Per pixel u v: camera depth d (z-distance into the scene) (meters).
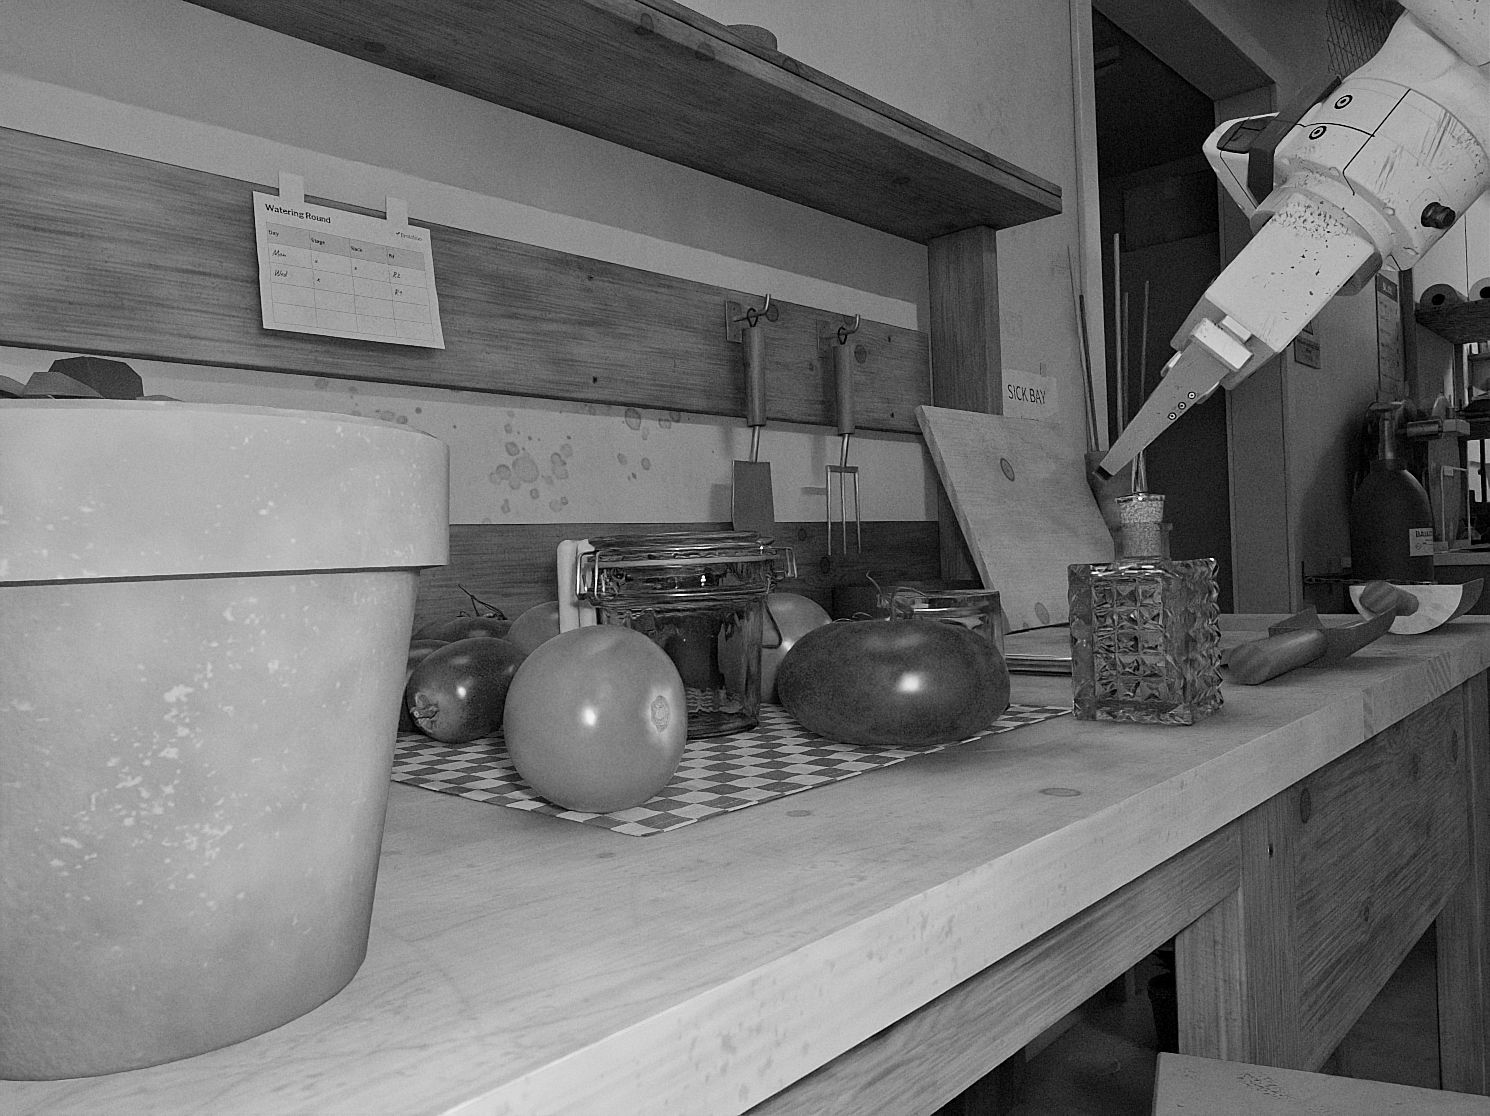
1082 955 0.414
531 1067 0.194
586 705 0.357
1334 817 0.690
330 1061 0.200
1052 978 0.396
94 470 0.176
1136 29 2.357
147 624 0.187
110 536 0.178
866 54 1.426
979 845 0.326
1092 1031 1.709
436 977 0.238
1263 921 0.568
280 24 0.830
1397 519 2.646
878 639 0.457
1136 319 3.050
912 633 0.455
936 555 1.475
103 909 0.192
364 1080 0.192
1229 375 0.514
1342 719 0.580
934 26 1.551
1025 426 1.241
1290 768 0.512
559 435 1.039
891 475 1.443
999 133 1.681
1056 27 1.834
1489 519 3.212
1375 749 0.770
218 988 0.204
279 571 0.195
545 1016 0.215
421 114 0.938
